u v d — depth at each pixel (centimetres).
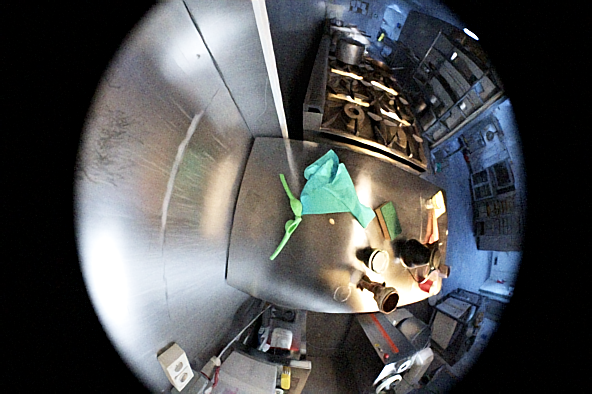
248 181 51.4
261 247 46.0
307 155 52.6
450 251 103.4
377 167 50.7
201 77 16.5
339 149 52.8
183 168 21.3
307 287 42.4
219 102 27.2
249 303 74.3
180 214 21.9
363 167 50.8
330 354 91.6
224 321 38.8
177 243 20.5
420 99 116.9
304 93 89.9
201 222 30.7
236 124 40.2
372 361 39.1
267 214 48.4
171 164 17.2
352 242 45.1
